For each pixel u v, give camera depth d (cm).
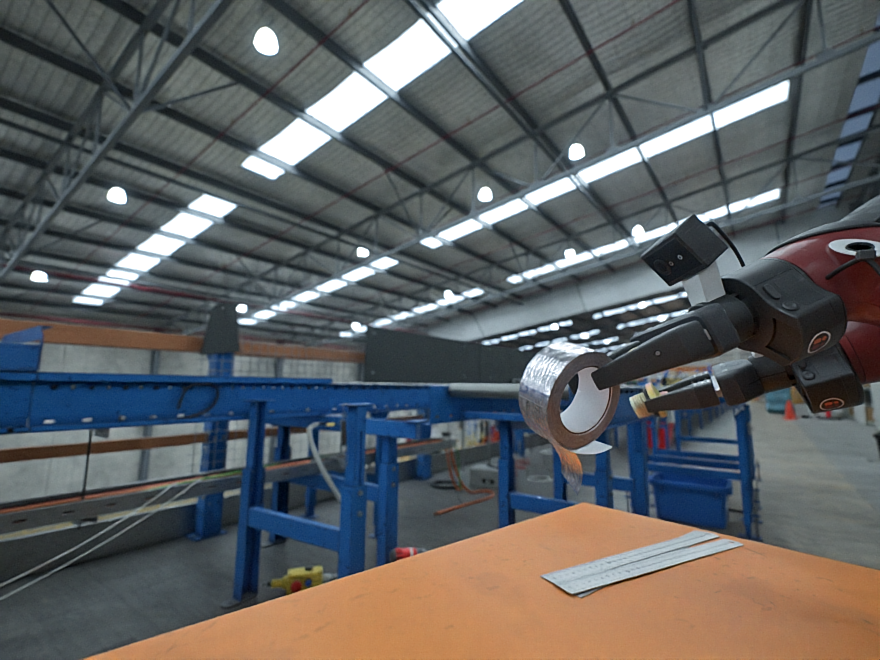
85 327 183.1
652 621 40.4
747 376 54.4
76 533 179.1
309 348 263.5
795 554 57.1
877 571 52.0
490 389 150.8
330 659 34.3
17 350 113.3
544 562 53.7
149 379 137.5
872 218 47.7
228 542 204.1
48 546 171.9
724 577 49.9
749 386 54.1
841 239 41.4
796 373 52.3
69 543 177.1
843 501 290.1
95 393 128.3
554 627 39.2
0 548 161.2
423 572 50.5
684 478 263.5
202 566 177.2
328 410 196.5
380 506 166.6
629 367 37.2
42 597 150.4
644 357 36.8
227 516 229.1
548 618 40.7
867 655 35.6
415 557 54.8
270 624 39.3
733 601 44.3
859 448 551.8
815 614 42.0
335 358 290.0
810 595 45.8
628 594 45.6
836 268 38.9
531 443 493.4
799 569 52.4
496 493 302.2
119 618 137.6
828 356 51.0
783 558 55.7
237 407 162.6
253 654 34.9
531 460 438.0
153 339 203.4
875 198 49.0
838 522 244.2
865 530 230.8
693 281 43.4
